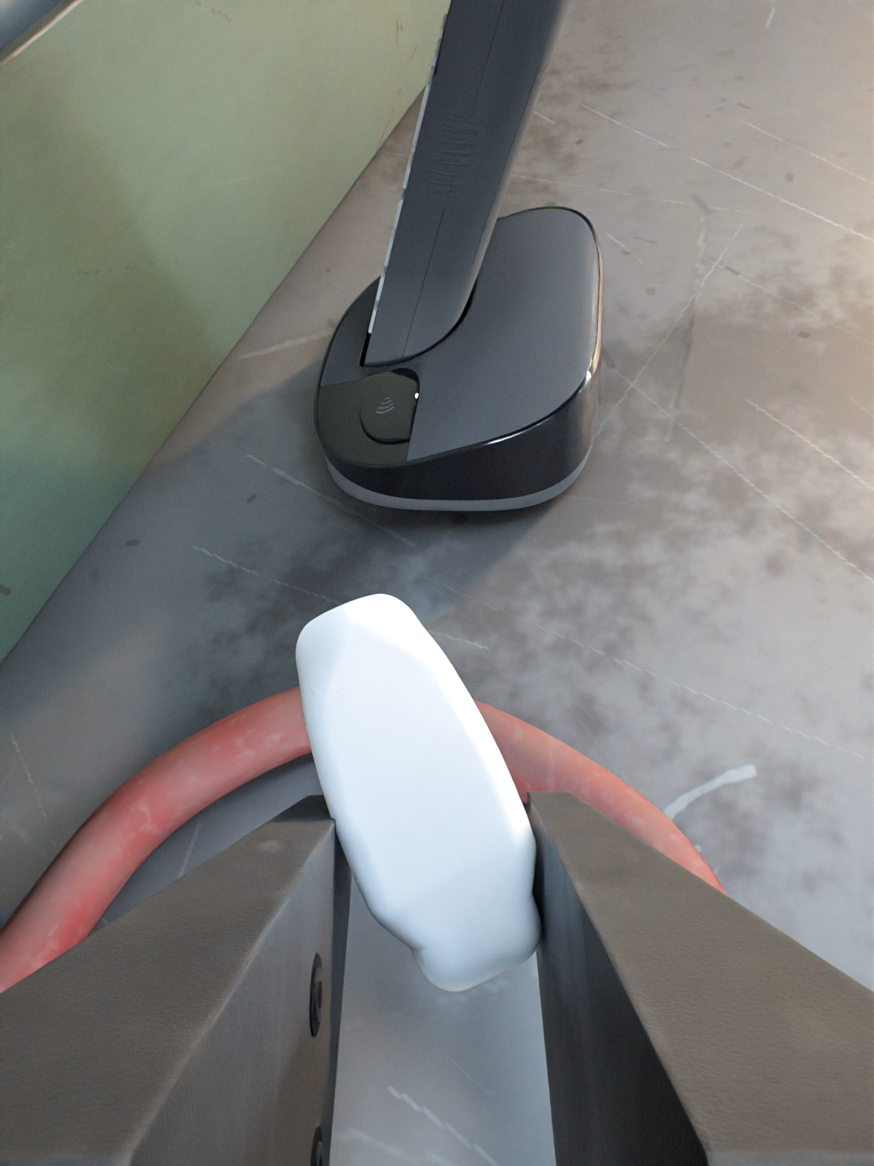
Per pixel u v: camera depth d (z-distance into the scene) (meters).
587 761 0.207
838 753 0.215
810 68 0.388
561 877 0.095
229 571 0.271
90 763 0.240
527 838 0.117
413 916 0.114
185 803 0.217
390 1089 0.187
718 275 0.319
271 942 0.076
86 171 0.247
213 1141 0.057
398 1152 0.180
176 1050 0.053
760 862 0.203
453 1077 0.187
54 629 0.267
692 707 0.227
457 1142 0.180
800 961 0.066
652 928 0.073
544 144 0.382
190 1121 0.052
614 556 0.256
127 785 0.218
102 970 0.067
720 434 0.277
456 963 0.112
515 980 0.196
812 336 0.296
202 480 0.295
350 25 0.351
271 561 0.271
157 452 0.305
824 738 0.218
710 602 0.243
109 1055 0.053
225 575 0.271
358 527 0.275
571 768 0.204
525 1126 0.180
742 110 0.377
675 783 0.216
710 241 0.330
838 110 0.367
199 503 0.289
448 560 0.263
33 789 0.238
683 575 0.249
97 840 0.209
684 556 0.253
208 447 0.303
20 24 0.280
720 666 0.232
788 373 0.288
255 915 0.078
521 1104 0.182
